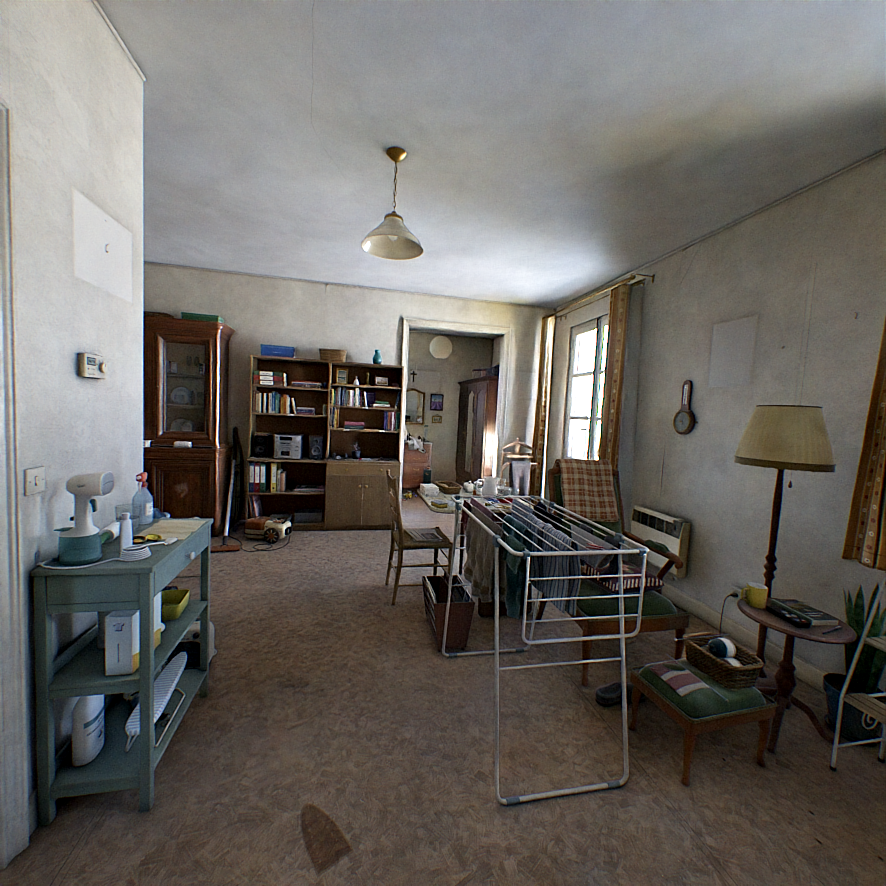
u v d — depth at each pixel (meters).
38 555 1.322
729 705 1.653
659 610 2.259
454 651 2.447
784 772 1.706
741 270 2.817
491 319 5.223
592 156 2.241
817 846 1.408
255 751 1.674
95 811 1.399
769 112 1.864
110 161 1.634
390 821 1.418
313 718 1.866
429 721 1.885
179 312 4.483
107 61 1.592
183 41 1.652
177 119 2.116
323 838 1.350
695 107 1.857
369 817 1.428
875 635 1.941
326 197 2.830
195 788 1.501
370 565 3.718
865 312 2.125
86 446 1.548
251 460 4.413
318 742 1.735
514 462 5.058
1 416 1.149
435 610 2.389
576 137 2.096
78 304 1.475
